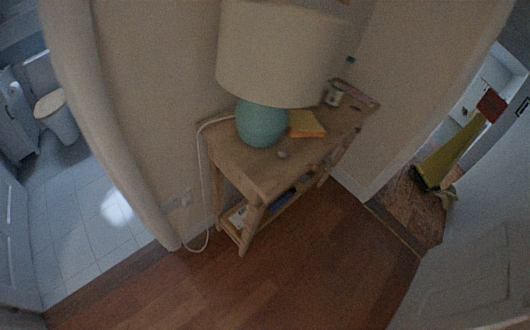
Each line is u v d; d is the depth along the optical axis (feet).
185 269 3.125
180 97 1.489
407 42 2.485
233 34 0.874
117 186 1.526
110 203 3.492
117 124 1.156
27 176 3.031
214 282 3.101
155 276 2.893
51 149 3.798
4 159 2.394
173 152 1.851
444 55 2.118
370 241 4.208
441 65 2.244
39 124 3.867
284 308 3.016
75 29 0.547
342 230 4.283
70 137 3.975
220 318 2.712
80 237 2.821
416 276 3.611
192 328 2.490
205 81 1.564
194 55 1.304
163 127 1.559
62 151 3.882
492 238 2.018
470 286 1.803
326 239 4.070
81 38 0.606
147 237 3.303
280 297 3.141
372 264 3.824
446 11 1.683
